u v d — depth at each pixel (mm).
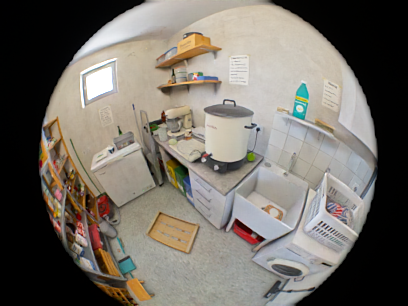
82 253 291
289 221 654
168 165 1796
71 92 523
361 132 152
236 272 820
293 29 238
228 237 1206
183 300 500
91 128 1091
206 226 1342
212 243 1150
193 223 1320
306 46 286
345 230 171
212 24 636
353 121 186
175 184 1826
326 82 349
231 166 861
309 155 700
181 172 1732
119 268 647
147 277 684
